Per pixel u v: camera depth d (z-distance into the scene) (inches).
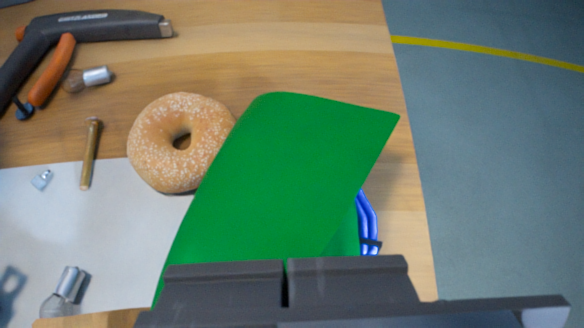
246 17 13.09
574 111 58.36
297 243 7.13
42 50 12.02
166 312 2.62
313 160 8.18
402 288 3.04
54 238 10.45
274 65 12.45
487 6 64.46
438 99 56.28
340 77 12.44
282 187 7.94
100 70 11.42
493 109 56.64
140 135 10.26
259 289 3.08
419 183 11.51
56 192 10.83
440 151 53.61
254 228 7.84
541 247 50.68
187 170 10.16
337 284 3.11
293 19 13.16
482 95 57.28
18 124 11.47
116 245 10.49
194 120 10.73
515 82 58.85
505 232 50.88
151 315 2.60
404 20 61.05
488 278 48.97
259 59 12.50
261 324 2.50
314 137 8.76
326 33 13.02
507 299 2.64
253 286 3.12
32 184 10.54
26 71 11.74
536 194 52.92
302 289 3.07
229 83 12.15
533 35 63.20
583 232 51.87
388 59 12.82
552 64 61.24
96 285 10.17
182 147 11.41
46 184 10.89
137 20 11.84
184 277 3.15
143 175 10.42
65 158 11.17
